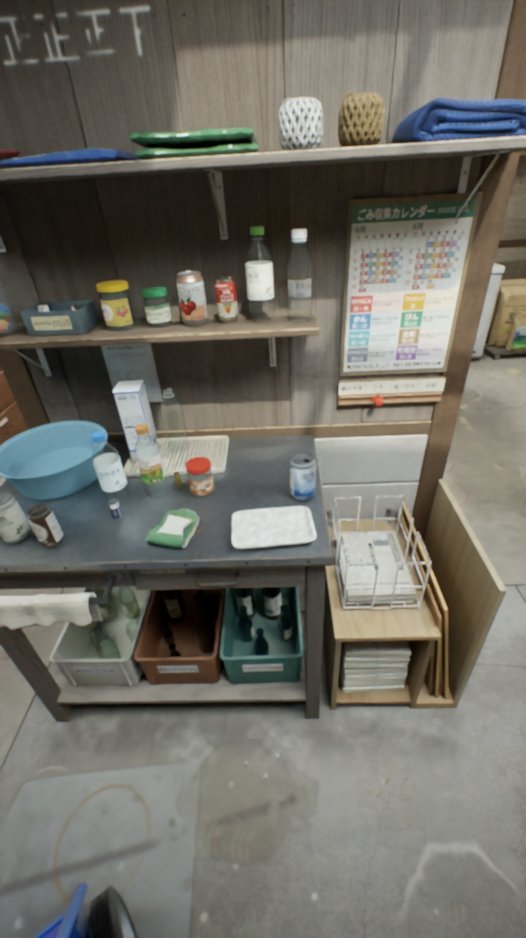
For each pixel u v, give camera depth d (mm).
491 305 3696
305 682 1342
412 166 966
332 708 1429
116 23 837
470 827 1159
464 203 999
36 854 1157
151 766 1320
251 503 1091
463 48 853
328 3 818
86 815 1224
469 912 1026
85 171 798
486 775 1257
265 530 998
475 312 1148
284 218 1029
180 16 832
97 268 1098
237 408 1330
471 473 2522
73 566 948
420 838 1145
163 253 1075
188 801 1240
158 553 957
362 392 1277
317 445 1403
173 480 1195
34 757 1358
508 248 3966
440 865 1098
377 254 1064
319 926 1019
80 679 1385
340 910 1040
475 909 1030
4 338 1055
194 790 1262
